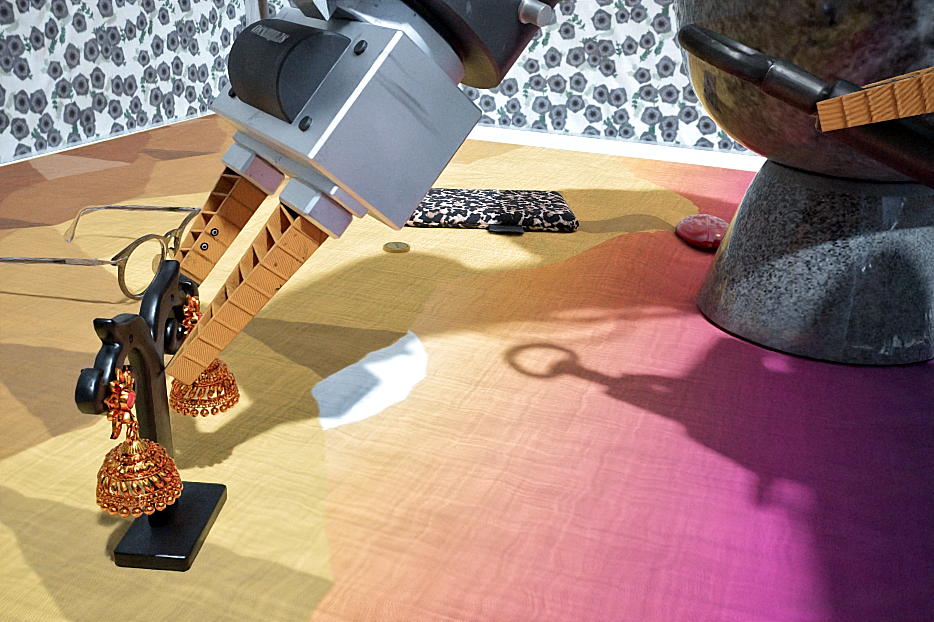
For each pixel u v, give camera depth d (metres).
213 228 0.391
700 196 0.972
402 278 0.685
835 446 0.469
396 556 0.368
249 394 0.497
